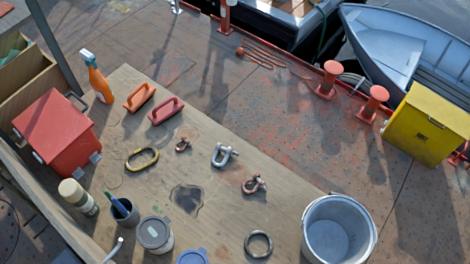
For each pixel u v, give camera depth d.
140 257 0.929
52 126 0.983
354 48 3.202
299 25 2.956
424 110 1.858
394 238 1.850
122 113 1.231
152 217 0.882
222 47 2.732
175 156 1.135
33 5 0.892
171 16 2.965
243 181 1.080
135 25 2.873
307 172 2.089
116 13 2.980
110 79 1.331
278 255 0.957
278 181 1.101
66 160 0.986
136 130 1.189
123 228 0.976
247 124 2.282
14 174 0.737
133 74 1.352
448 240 1.841
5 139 1.067
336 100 2.457
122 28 2.843
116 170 1.090
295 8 3.143
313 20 3.184
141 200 1.034
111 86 1.308
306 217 0.857
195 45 2.733
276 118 2.325
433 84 3.390
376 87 2.169
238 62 2.634
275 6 3.141
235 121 2.291
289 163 2.121
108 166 1.097
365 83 2.605
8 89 1.210
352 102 2.456
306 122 2.319
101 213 0.998
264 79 2.539
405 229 1.884
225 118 2.302
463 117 1.851
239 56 2.677
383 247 1.817
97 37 2.764
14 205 1.825
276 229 1.004
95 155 1.098
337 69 2.243
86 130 0.988
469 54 3.279
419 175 2.112
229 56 2.671
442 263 1.755
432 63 3.586
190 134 1.191
